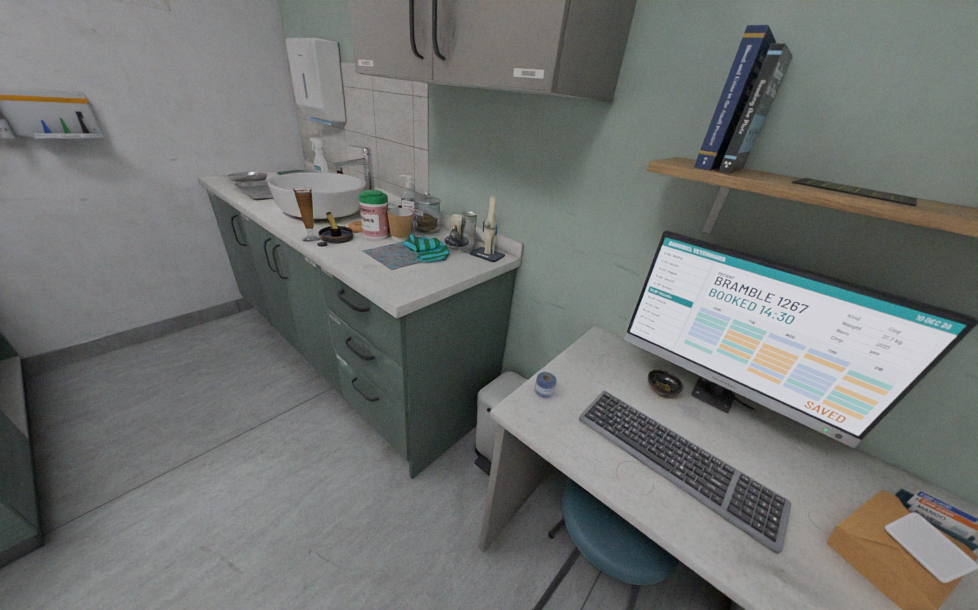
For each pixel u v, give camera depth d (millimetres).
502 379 1538
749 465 825
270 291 1854
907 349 659
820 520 724
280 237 1418
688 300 886
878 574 618
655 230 1045
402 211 1443
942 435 795
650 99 939
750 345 829
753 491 740
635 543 882
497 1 786
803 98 755
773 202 847
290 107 2146
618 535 895
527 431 846
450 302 1199
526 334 1547
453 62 918
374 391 1384
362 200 1336
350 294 1218
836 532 662
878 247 759
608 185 1090
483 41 841
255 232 1673
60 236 1665
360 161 1662
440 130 1463
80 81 1527
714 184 732
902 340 660
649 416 927
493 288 1368
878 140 708
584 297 1287
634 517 693
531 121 1183
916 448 832
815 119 754
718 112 706
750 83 705
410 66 1019
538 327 1487
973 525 687
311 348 1730
